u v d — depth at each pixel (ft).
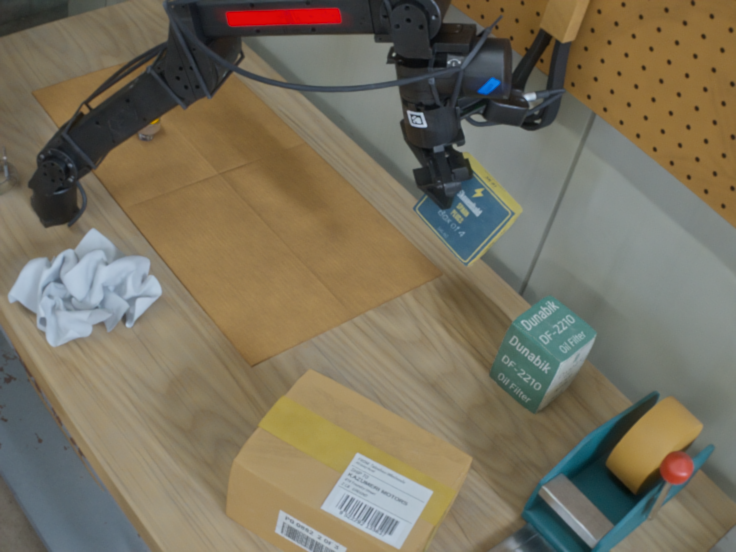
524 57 3.604
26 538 6.165
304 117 5.002
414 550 2.978
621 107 3.500
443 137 3.396
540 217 4.295
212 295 4.034
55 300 3.736
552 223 4.250
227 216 4.375
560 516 3.497
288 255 4.274
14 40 5.076
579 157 3.990
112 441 3.467
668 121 3.353
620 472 3.476
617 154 3.824
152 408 3.605
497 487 3.633
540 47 3.561
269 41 5.441
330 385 3.382
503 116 3.379
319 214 4.491
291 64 5.354
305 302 4.101
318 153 4.817
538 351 3.733
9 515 6.256
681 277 3.780
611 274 4.078
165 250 4.162
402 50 3.119
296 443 3.184
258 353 3.867
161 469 3.427
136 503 3.308
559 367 3.697
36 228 4.131
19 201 4.225
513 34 3.785
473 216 3.626
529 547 3.419
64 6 7.489
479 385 3.971
